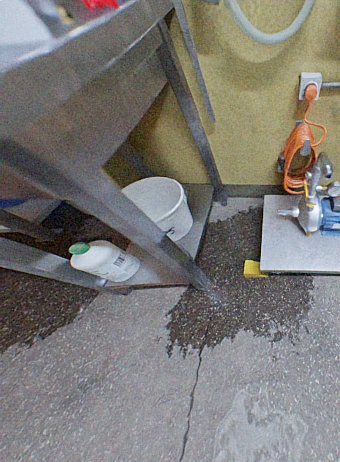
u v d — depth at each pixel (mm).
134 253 829
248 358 761
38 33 260
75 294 895
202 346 781
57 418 707
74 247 618
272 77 675
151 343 790
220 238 1041
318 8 558
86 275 697
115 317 842
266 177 1064
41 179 304
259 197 1212
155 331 810
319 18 571
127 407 707
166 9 510
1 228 945
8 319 857
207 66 655
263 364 752
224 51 625
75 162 310
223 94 719
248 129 827
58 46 272
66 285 917
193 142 885
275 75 670
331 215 785
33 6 315
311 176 679
